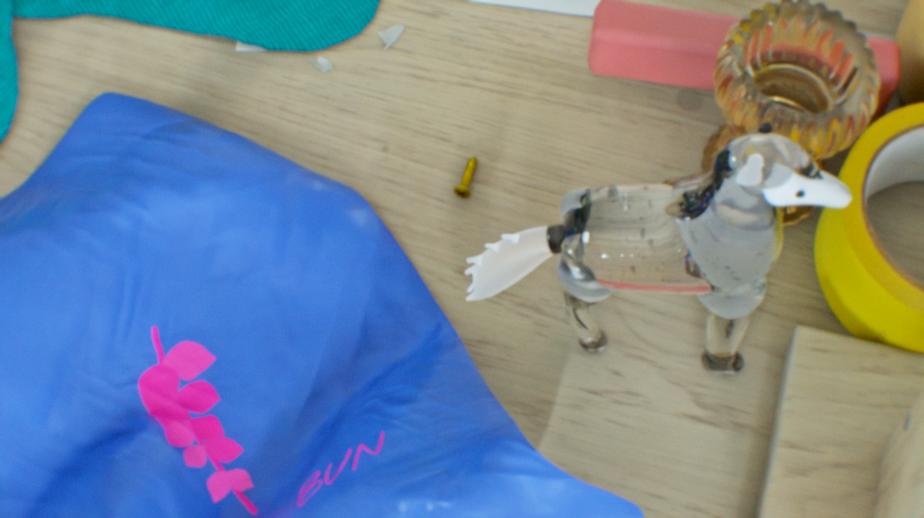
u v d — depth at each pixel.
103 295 0.646
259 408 0.650
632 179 0.704
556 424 0.657
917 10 0.683
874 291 0.637
